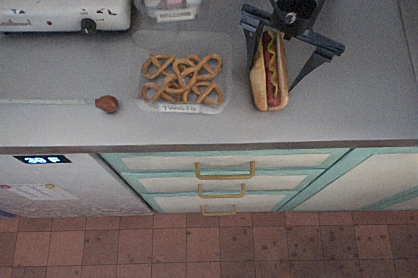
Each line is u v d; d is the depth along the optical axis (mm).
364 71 569
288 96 555
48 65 574
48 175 741
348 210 1284
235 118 544
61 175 743
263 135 535
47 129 538
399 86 560
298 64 573
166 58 566
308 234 1378
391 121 541
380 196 1017
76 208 1141
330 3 612
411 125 539
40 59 577
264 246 1364
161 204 1078
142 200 1094
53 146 532
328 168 735
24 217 1402
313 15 439
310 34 467
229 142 532
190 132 536
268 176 765
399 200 1102
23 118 544
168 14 565
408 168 724
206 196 814
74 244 1368
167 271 1335
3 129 538
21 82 564
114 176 782
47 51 582
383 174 769
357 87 560
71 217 1402
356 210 1287
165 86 535
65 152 559
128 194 948
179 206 1121
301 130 537
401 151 623
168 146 539
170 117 544
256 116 545
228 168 705
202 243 1367
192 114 546
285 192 950
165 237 1375
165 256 1353
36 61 576
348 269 1337
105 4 528
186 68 557
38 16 534
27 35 592
